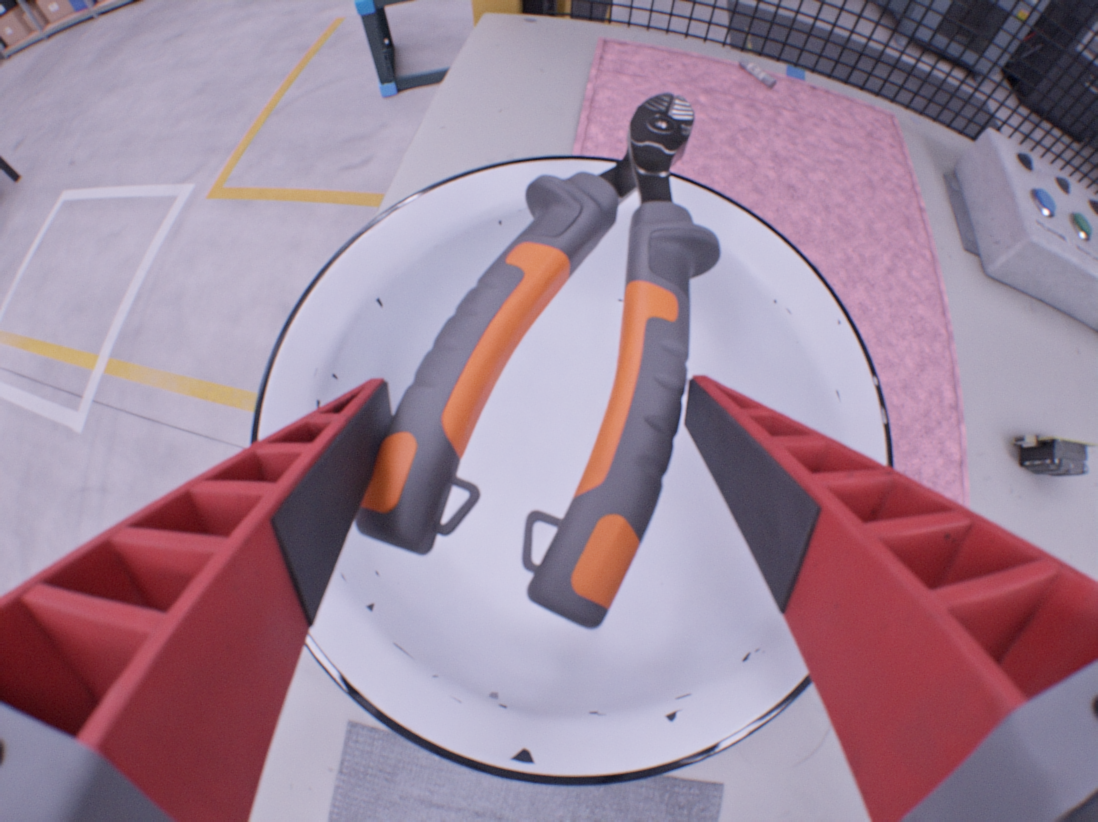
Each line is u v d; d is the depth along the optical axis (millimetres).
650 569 240
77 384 1116
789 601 76
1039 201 258
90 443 1064
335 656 164
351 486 98
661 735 161
